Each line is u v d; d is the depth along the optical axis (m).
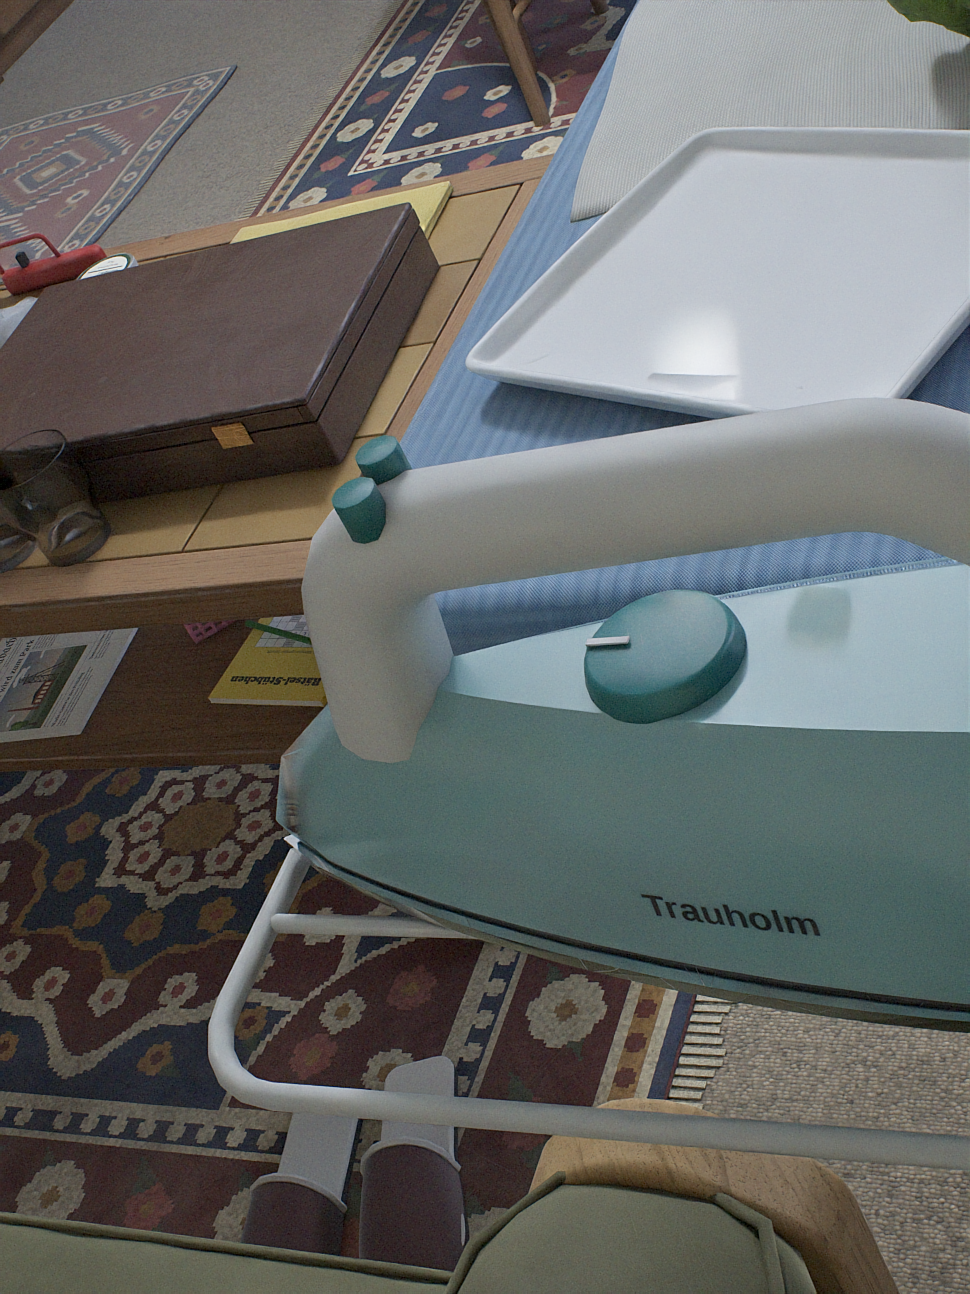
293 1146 1.614
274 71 3.802
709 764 0.422
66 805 2.156
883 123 0.735
